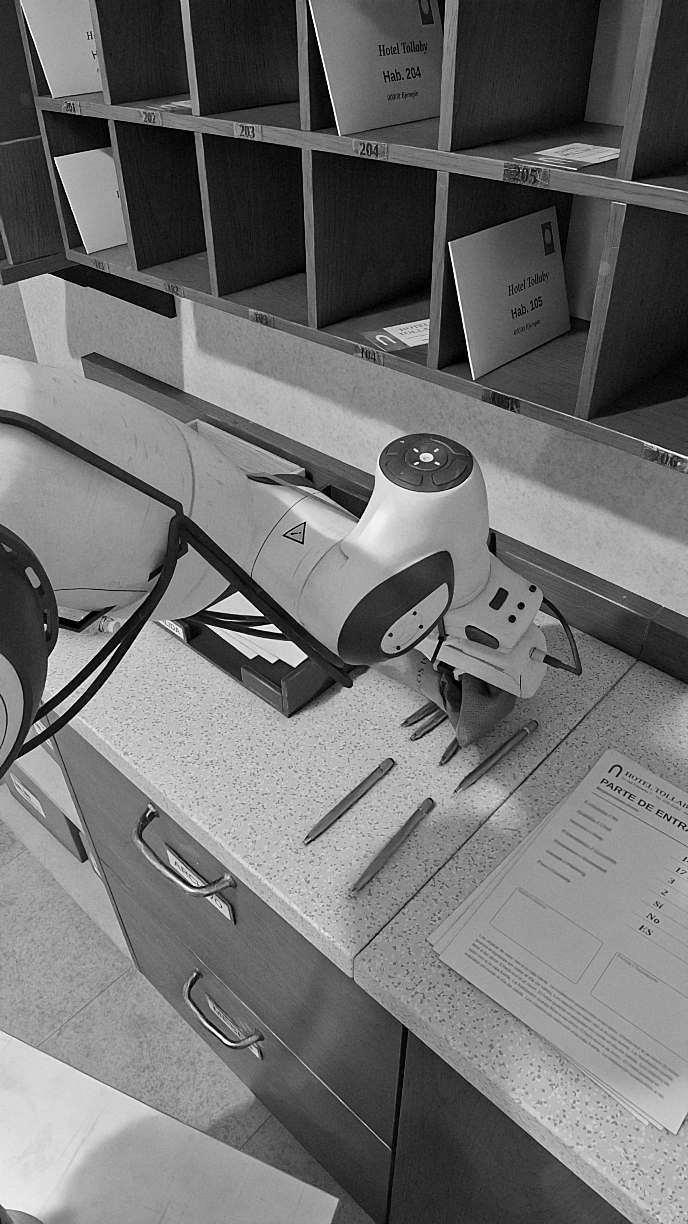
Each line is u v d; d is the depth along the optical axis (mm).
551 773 820
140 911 1227
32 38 893
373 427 1117
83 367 1529
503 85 619
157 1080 1435
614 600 935
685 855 740
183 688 922
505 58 607
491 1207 788
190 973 1199
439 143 611
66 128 967
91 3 792
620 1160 554
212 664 952
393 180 787
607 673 929
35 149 996
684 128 551
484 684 840
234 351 1246
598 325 595
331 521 621
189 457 392
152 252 963
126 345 1450
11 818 1748
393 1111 850
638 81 495
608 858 739
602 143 634
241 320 1199
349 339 780
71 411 335
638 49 486
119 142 872
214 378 1315
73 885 1621
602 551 951
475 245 674
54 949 1629
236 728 874
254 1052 1153
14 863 1786
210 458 407
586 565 978
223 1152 713
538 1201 694
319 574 598
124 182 898
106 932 1542
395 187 793
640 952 669
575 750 842
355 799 794
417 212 832
